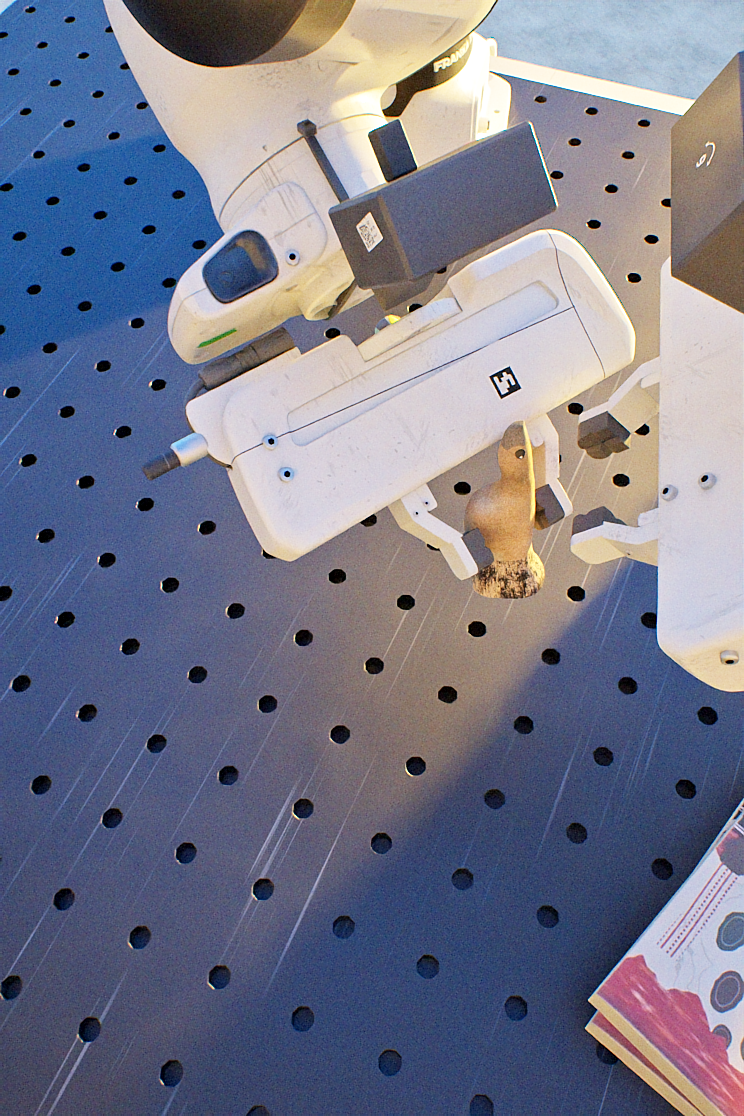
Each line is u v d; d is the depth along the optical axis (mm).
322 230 398
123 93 966
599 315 454
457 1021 518
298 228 398
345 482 413
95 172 902
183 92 407
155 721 613
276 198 397
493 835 570
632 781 584
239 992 529
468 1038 514
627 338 456
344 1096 501
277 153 401
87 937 546
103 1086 507
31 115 951
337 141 400
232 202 415
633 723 604
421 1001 524
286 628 645
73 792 590
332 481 411
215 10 303
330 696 619
